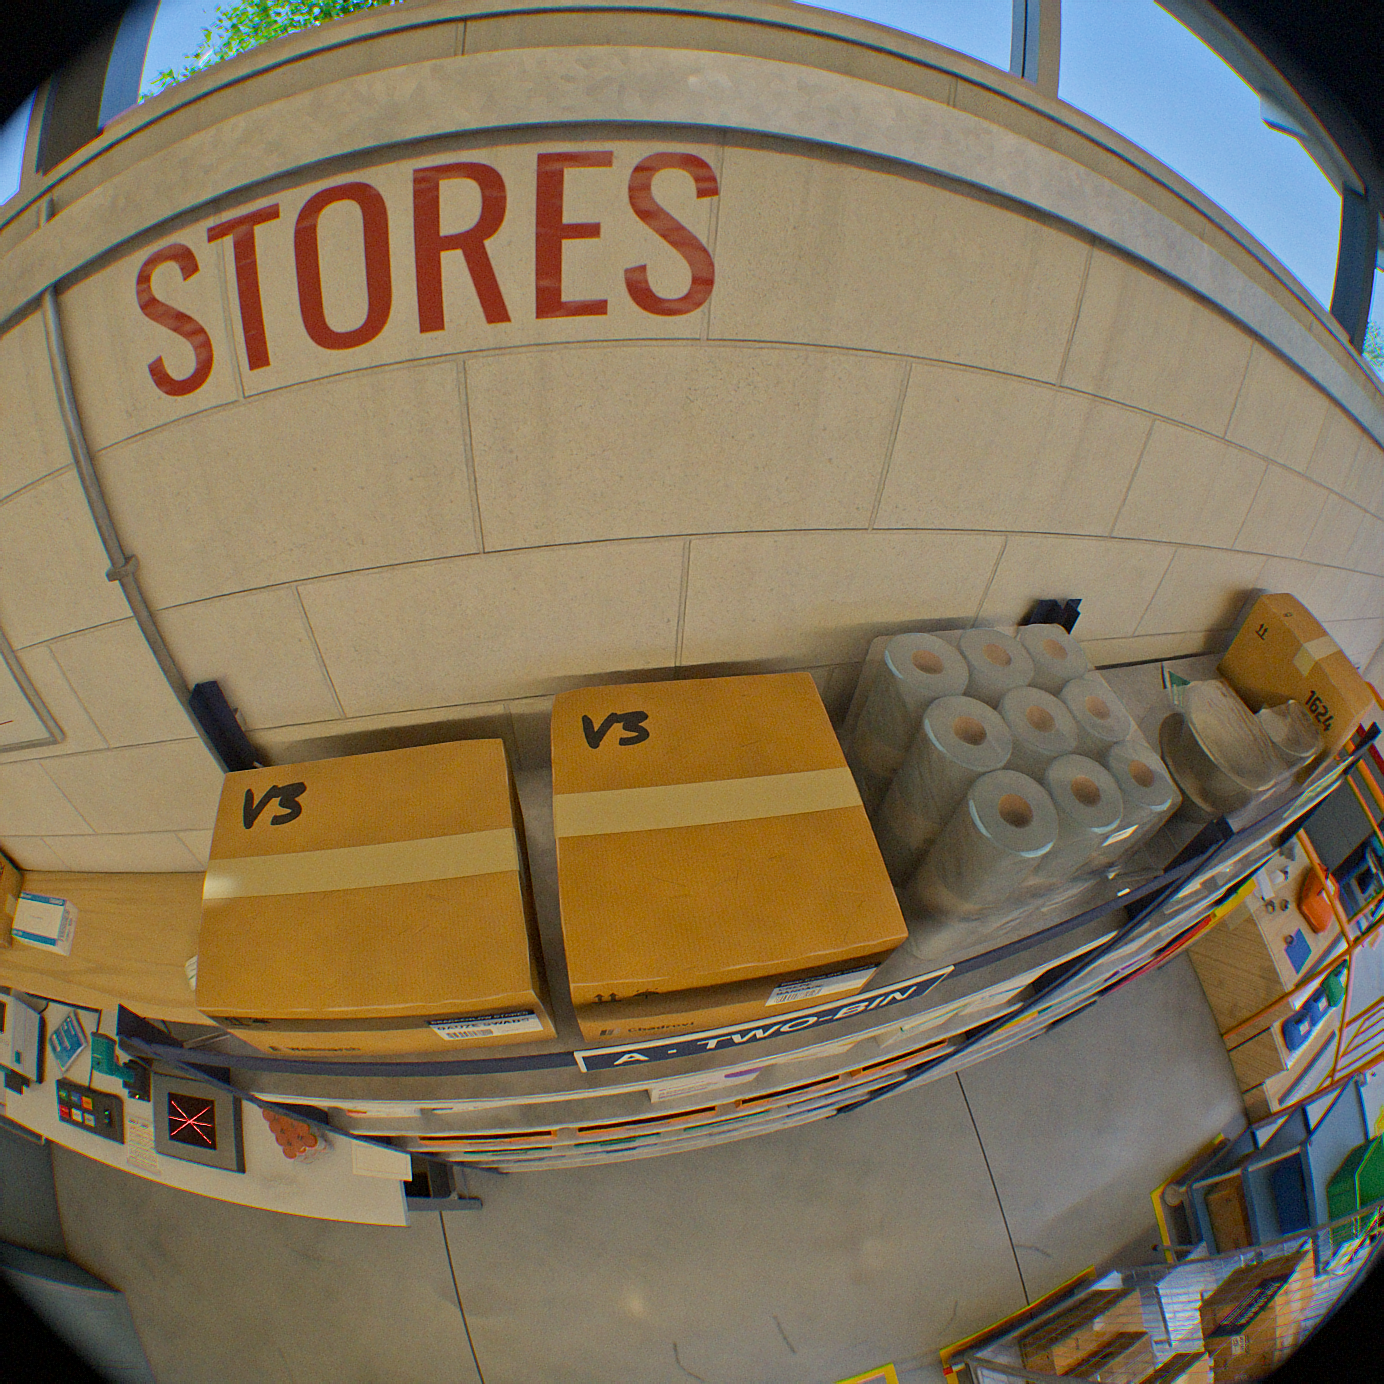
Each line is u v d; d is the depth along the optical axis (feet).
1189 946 6.924
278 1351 2.972
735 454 2.103
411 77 0.850
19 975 2.158
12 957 2.217
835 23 0.942
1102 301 1.766
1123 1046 6.728
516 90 0.967
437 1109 2.477
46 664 1.822
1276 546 3.098
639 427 1.960
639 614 2.530
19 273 0.634
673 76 1.011
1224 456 2.427
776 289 1.683
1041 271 1.677
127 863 2.931
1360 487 2.800
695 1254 5.151
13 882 2.508
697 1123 3.456
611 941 1.688
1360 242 1.176
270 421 1.587
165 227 0.956
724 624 2.662
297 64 0.739
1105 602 3.098
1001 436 2.212
